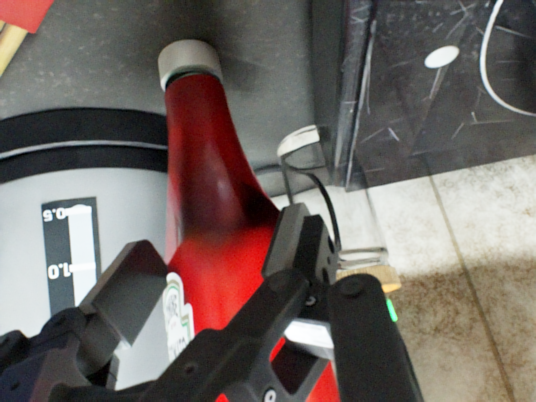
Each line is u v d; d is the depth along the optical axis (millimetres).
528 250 379
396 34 132
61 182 235
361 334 85
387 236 396
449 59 149
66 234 227
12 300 223
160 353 227
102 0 178
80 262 224
